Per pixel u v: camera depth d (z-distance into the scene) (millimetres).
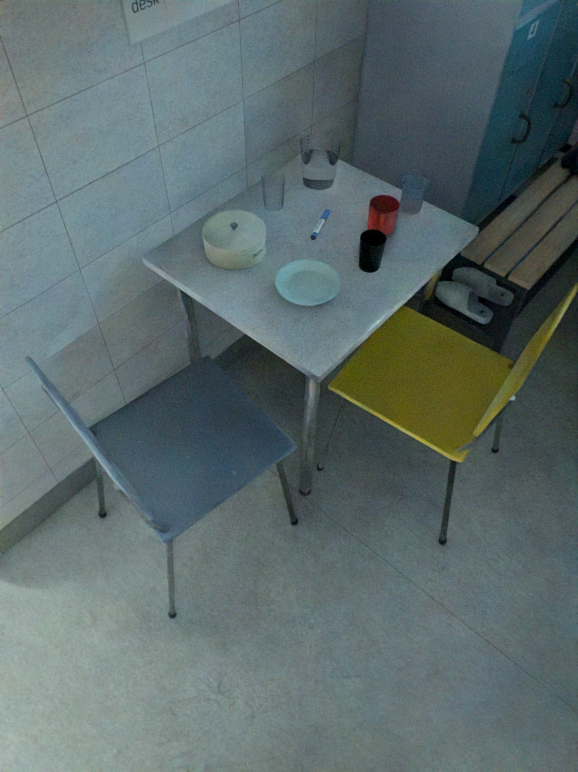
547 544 1935
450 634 1764
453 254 1674
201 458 1592
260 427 1644
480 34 1645
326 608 1805
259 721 1623
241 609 1801
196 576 1859
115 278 1633
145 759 1567
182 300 1755
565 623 1787
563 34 1867
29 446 1728
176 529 1478
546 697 1666
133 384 1950
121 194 1494
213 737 1599
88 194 1418
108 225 1515
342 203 1794
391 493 2038
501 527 1969
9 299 1406
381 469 2094
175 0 1313
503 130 1919
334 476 2075
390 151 2078
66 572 1862
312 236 1679
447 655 1729
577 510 2008
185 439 1627
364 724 1622
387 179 2160
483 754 1583
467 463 2112
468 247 2136
